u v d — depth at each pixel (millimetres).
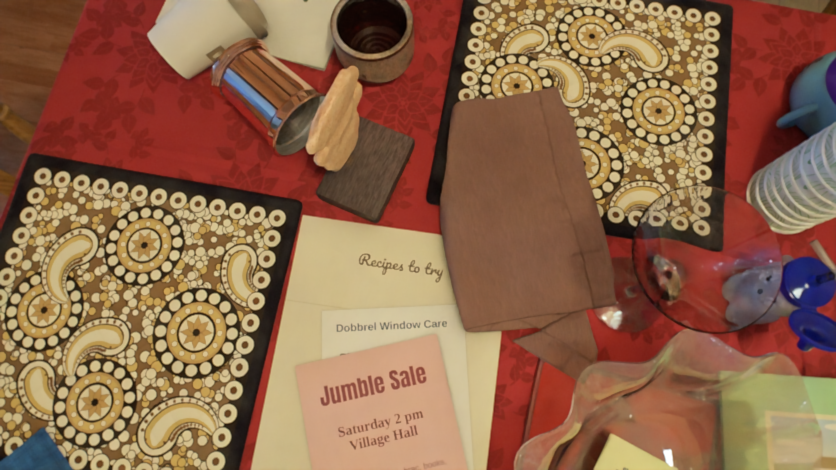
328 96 532
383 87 708
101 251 650
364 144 667
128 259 648
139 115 696
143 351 623
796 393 603
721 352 632
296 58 712
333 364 619
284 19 728
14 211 660
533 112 686
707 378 625
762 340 636
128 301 636
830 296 526
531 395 616
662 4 736
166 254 650
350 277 645
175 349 624
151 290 640
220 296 639
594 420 609
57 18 1574
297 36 721
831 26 735
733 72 717
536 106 690
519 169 664
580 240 631
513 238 638
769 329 639
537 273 628
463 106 680
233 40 667
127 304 636
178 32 646
